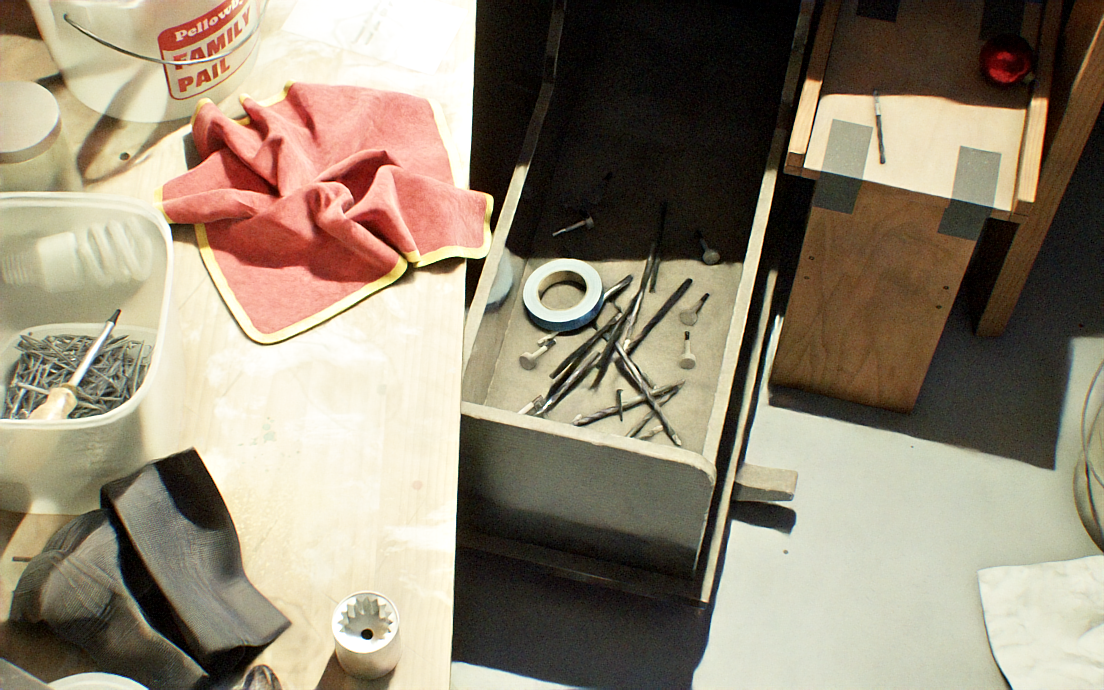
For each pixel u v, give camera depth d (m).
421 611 1.261
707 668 2.148
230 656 1.235
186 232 1.434
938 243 2.045
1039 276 2.469
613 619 2.180
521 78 2.538
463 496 2.036
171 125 1.493
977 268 2.397
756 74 2.488
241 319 1.385
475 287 2.440
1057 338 2.414
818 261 2.128
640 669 2.146
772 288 2.301
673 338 2.249
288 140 1.432
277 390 1.356
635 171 2.391
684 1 2.560
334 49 1.542
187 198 1.417
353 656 1.201
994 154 1.979
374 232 1.422
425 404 1.352
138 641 1.203
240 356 1.372
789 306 2.216
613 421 2.182
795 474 2.198
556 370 2.173
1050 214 2.185
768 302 2.289
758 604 2.194
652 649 2.160
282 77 1.524
